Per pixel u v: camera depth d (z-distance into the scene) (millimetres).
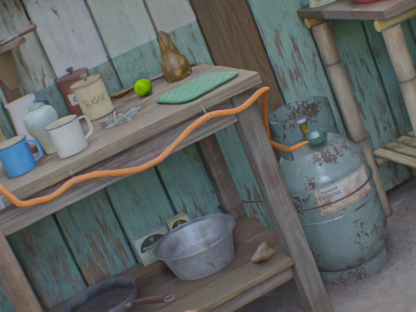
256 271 2356
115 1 2596
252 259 2379
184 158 2758
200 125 2186
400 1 2334
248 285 2312
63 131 2080
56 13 2538
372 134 2993
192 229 2612
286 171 2577
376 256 2645
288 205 2310
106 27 2599
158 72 2681
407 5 2332
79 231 2672
